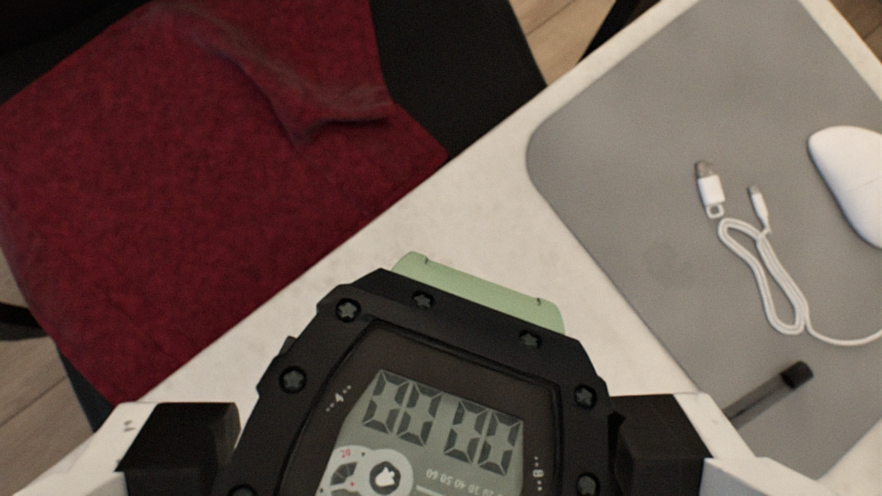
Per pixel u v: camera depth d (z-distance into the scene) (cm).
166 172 60.1
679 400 9.3
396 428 8.4
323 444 8.1
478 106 64.5
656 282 39.1
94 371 56.8
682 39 41.4
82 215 58.5
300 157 61.8
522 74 65.6
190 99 61.4
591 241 38.9
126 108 60.3
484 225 38.4
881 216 40.0
